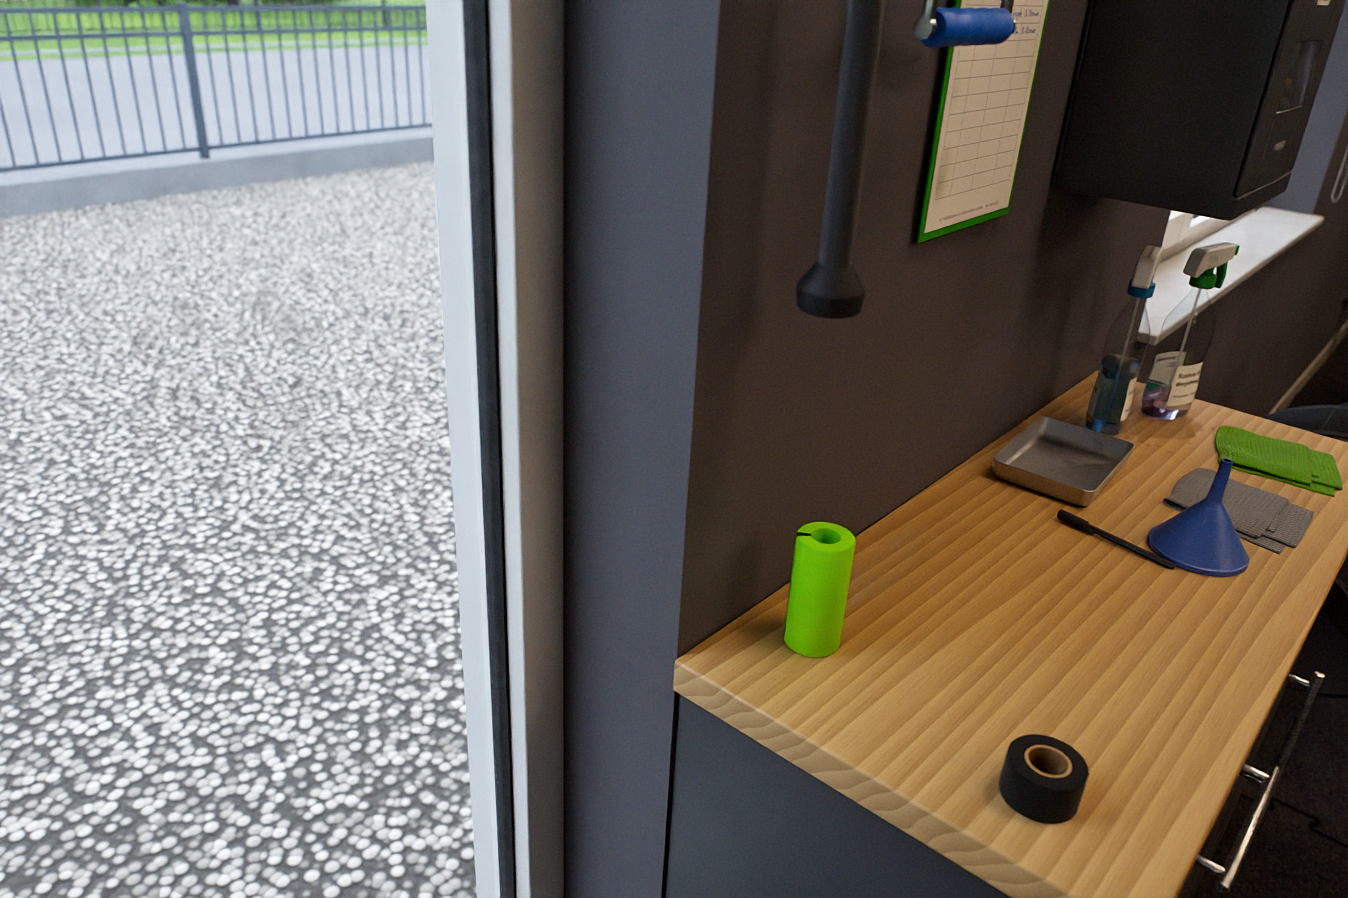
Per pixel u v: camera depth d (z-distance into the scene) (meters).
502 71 0.799
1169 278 2.254
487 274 0.888
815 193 0.894
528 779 1.142
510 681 1.094
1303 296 3.431
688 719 1.012
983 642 1.029
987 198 1.150
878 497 1.227
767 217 0.850
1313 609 1.115
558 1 0.805
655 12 0.756
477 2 0.788
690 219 0.797
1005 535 1.227
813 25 0.809
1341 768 2.178
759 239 0.852
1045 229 1.352
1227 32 1.122
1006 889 0.791
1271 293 2.908
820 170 0.888
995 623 1.061
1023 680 0.977
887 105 0.937
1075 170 1.281
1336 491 1.383
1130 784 0.857
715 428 0.899
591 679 1.095
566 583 1.069
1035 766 0.849
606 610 1.037
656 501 0.931
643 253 0.843
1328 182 3.036
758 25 0.757
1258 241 2.638
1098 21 1.207
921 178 1.036
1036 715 0.932
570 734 1.160
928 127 1.011
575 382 0.954
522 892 1.238
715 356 0.861
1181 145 1.190
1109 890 0.756
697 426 0.876
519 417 0.933
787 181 0.855
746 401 0.923
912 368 1.176
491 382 0.935
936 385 1.247
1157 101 1.192
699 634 1.004
